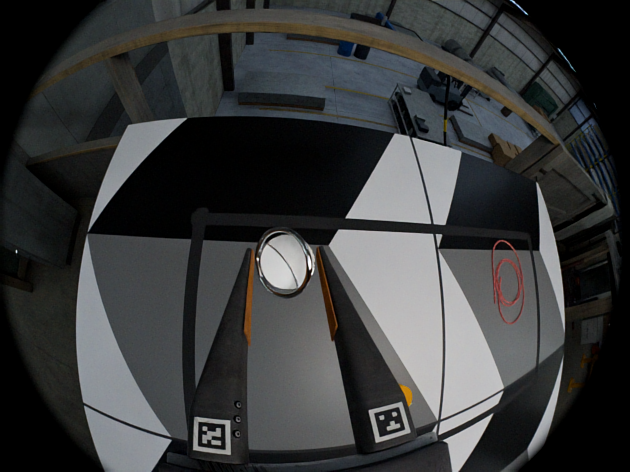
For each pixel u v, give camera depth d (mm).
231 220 446
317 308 417
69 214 1019
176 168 465
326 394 365
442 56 504
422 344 419
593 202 881
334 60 7256
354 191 508
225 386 78
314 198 488
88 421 230
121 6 924
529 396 389
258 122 537
